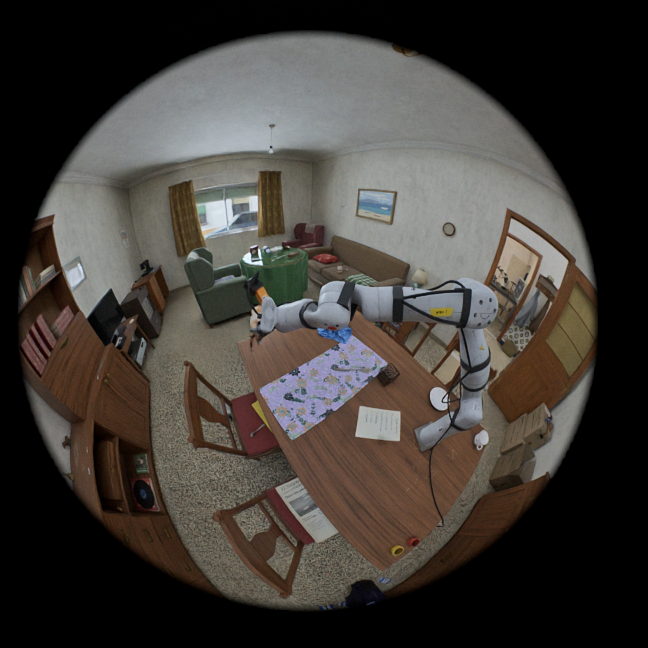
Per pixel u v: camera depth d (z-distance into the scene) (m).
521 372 0.734
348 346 0.957
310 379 0.784
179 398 1.280
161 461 0.719
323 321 0.318
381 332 1.061
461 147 0.539
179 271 2.846
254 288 0.417
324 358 0.887
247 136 1.283
